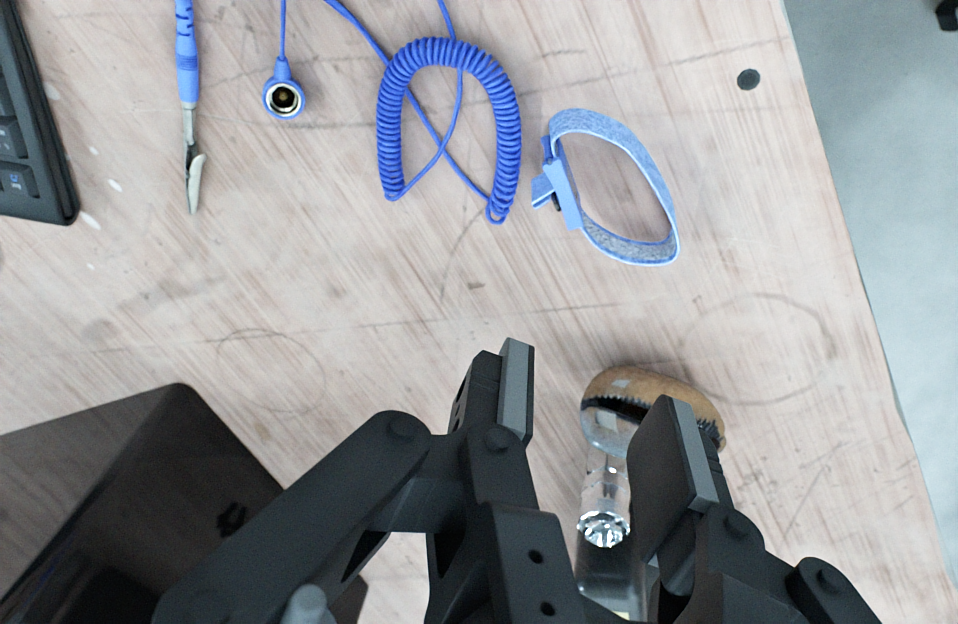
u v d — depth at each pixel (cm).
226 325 43.9
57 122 37.5
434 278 39.3
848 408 39.9
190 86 34.1
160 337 45.3
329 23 32.2
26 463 47.3
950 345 132.5
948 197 117.0
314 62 33.4
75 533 38.6
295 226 38.8
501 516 12.2
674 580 15.6
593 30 30.6
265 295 42.0
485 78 31.1
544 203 32.5
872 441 40.9
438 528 14.6
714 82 31.0
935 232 120.7
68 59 35.4
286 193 37.7
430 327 41.4
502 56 31.8
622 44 30.7
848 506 44.1
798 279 35.8
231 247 40.3
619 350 40.1
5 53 34.0
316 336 43.2
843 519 44.8
